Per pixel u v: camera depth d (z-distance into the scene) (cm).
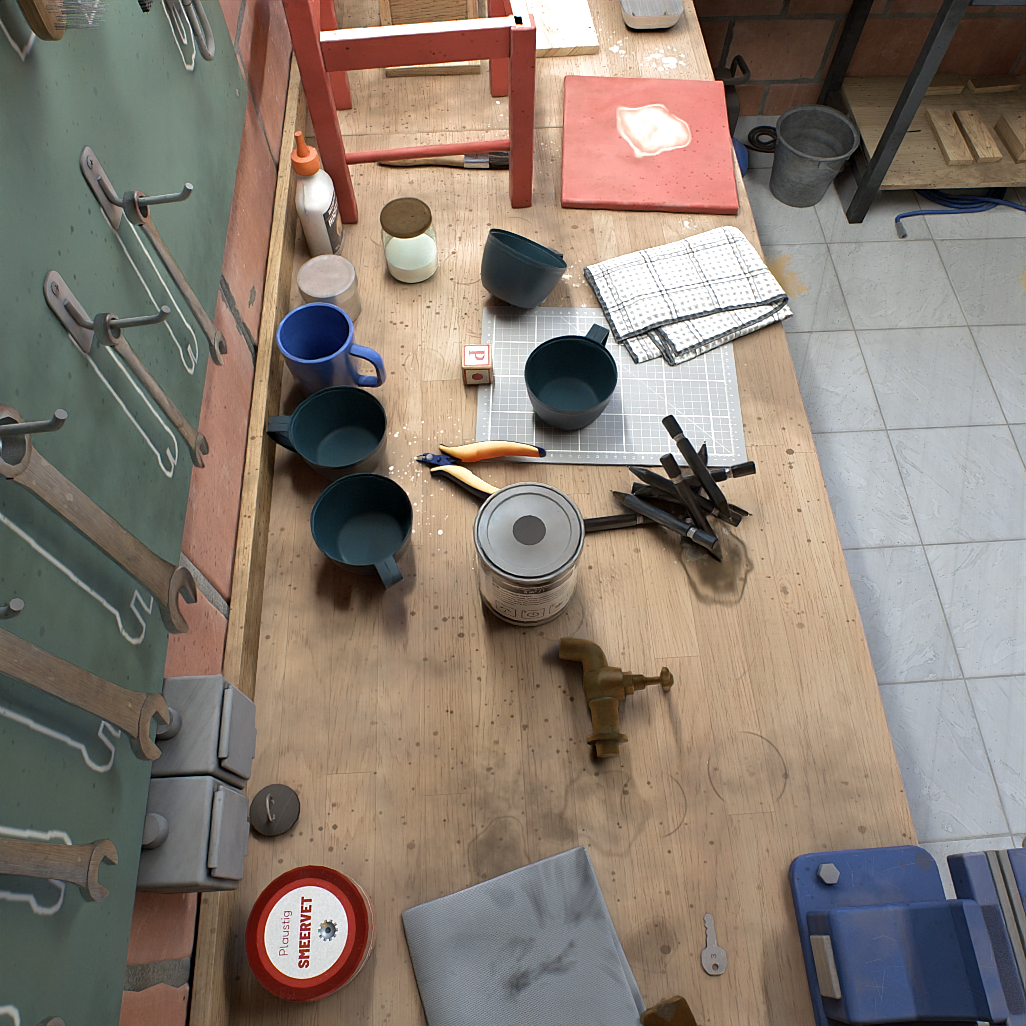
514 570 69.9
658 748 74.7
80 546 45.2
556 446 89.2
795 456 89.1
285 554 83.4
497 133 113.0
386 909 68.4
